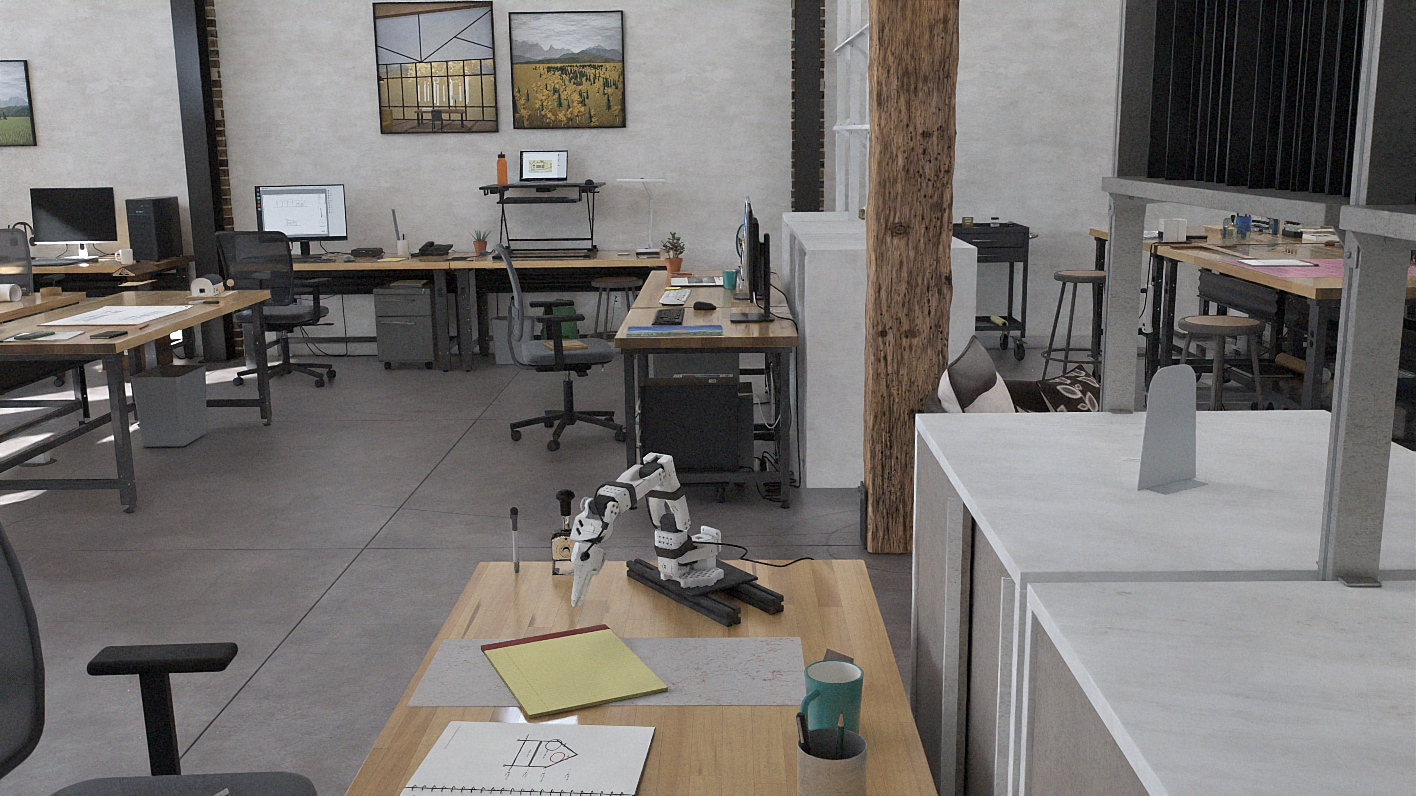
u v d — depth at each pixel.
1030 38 8.904
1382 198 1.290
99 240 9.057
